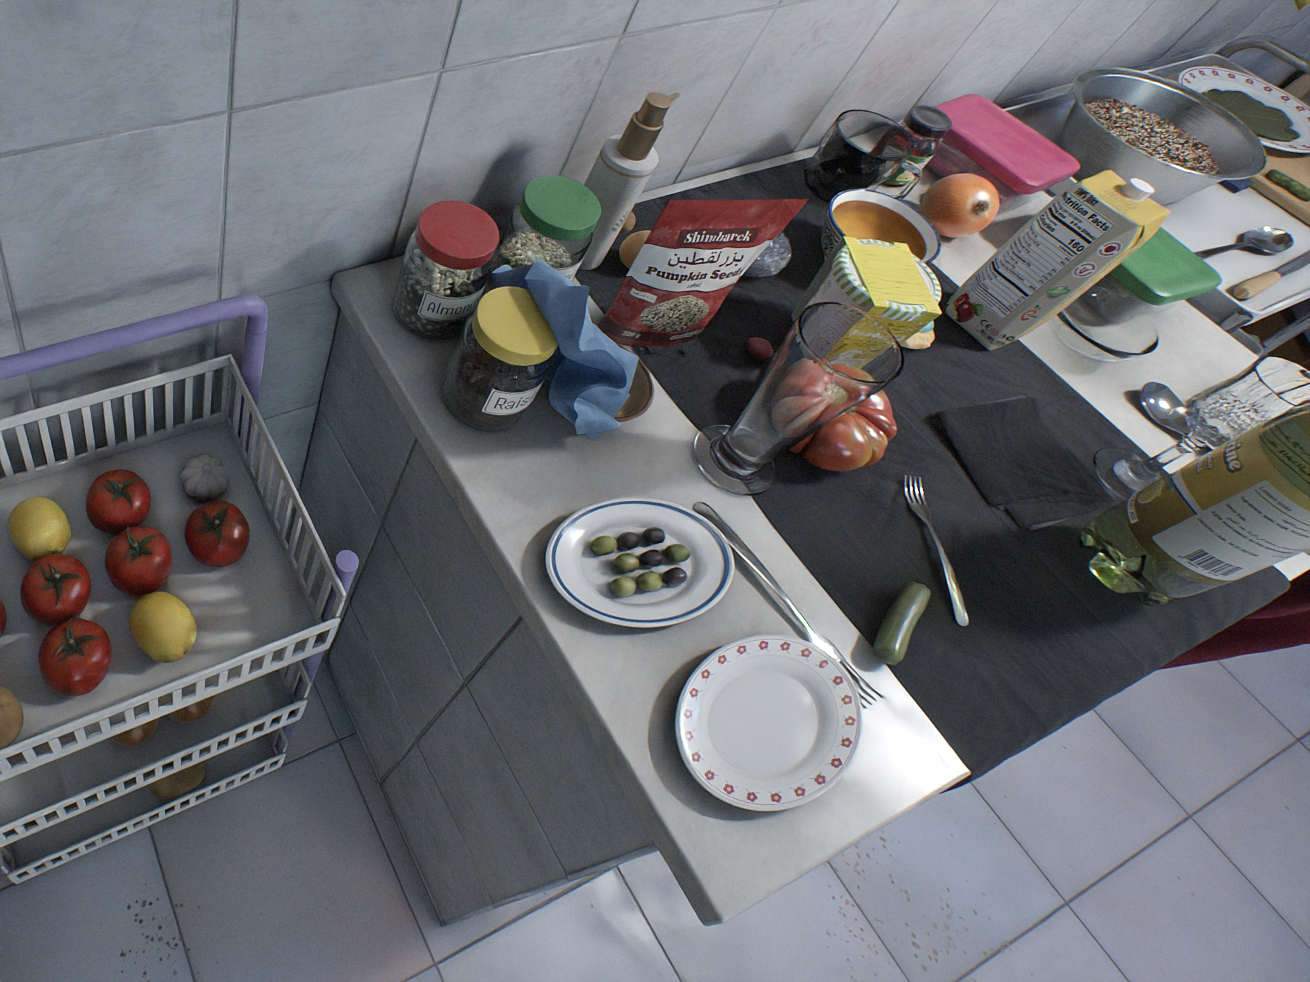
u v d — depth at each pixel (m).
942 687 0.717
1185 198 1.196
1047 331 0.981
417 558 0.983
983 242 1.065
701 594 0.735
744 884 0.618
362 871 1.286
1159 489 0.740
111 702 0.827
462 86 0.802
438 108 0.812
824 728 0.681
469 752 0.990
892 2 0.975
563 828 0.827
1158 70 1.356
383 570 1.092
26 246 0.740
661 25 0.848
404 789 1.246
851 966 1.267
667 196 1.063
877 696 0.709
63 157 0.684
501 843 0.973
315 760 1.373
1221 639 1.032
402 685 1.139
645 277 0.841
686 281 0.836
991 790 1.435
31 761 0.772
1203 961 1.311
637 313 0.874
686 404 0.872
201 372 0.929
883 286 0.837
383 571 1.093
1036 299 0.889
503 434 0.832
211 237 0.824
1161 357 0.972
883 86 1.111
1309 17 1.519
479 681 0.915
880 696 0.700
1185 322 1.010
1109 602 0.779
